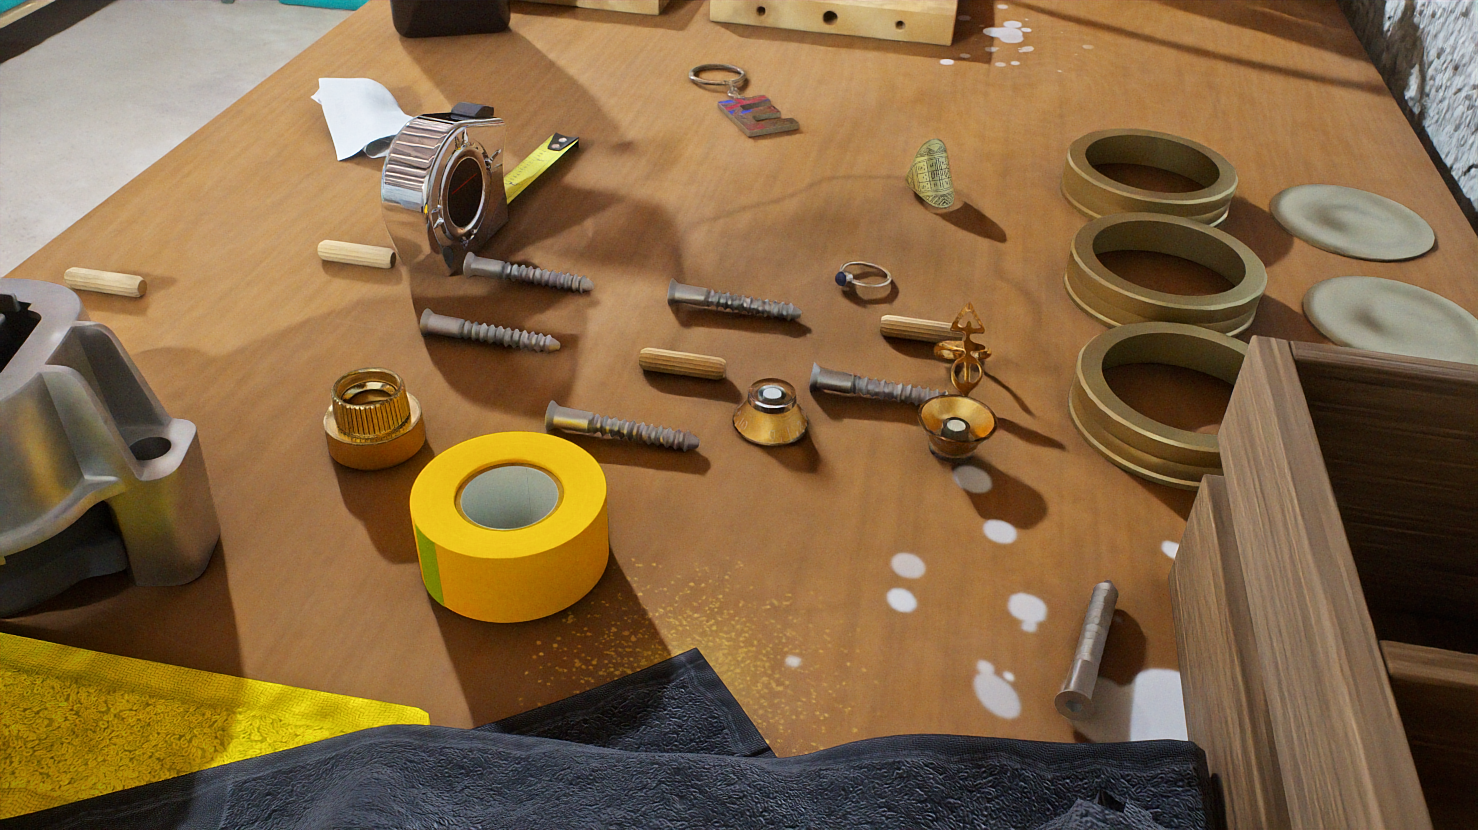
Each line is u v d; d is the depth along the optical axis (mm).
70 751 286
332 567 344
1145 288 451
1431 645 325
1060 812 268
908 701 314
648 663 320
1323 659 223
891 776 273
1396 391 294
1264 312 473
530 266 465
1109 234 501
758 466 387
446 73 629
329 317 445
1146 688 319
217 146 552
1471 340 460
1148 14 746
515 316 450
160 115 2581
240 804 269
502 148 484
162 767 284
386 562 346
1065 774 274
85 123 2537
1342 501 316
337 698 302
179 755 287
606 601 338
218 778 276
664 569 348
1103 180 521
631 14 710
